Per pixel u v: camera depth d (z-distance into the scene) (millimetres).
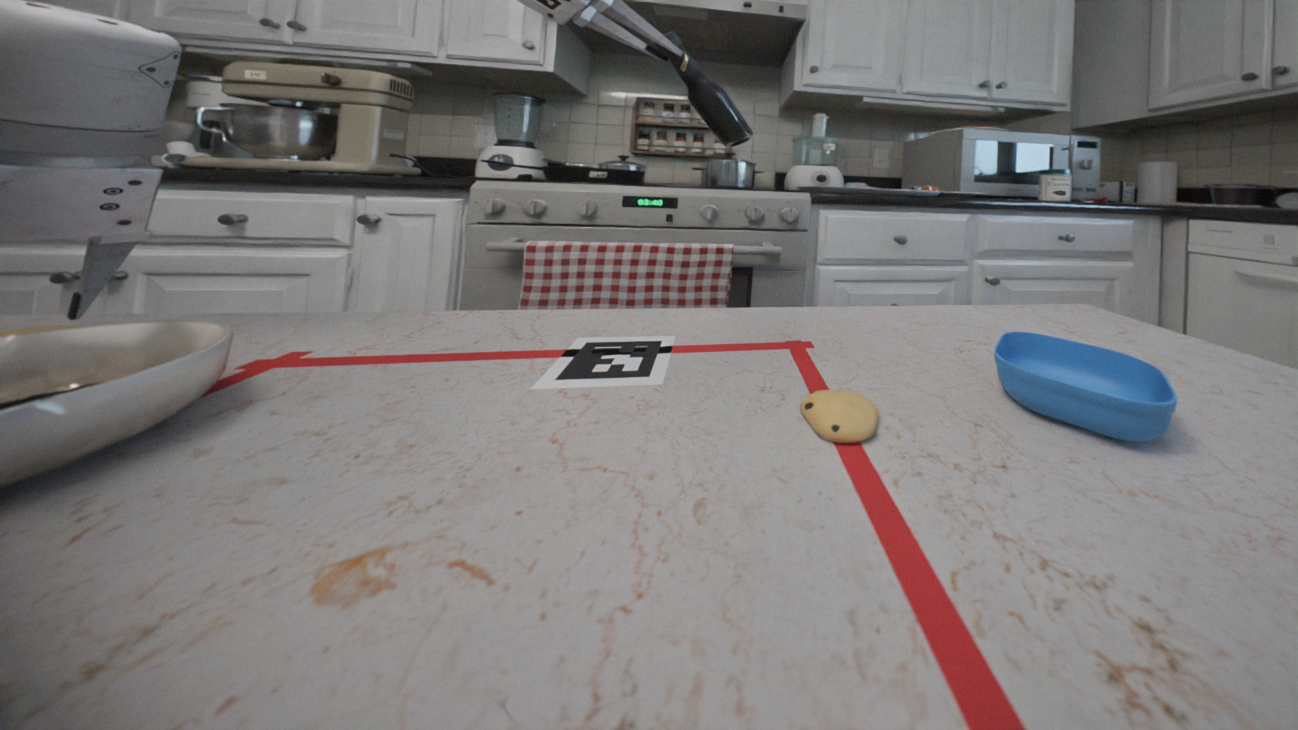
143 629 122
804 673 117
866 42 1276
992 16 1354
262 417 229
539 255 749
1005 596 142
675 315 439
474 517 167
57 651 116
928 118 1648
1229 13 1213
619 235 834
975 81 1331
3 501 166
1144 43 1470
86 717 102
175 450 200
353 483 183
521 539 158
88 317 370
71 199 285
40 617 124
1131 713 111
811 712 109
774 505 179
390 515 167
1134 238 1077
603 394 269
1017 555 159
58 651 116
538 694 110
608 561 150
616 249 768
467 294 788
